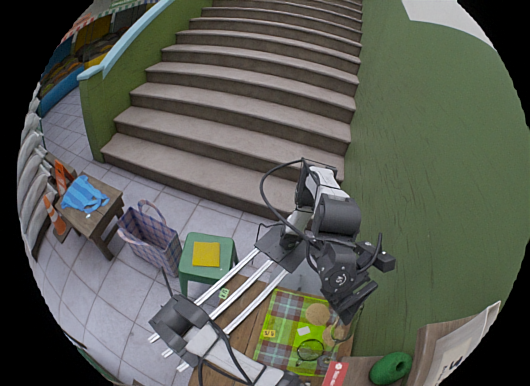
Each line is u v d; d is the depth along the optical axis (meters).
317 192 0.504
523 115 0.123
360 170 1.492
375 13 1.813
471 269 0.304
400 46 1.035
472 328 0.109
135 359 0.887
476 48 0.293
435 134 0.616
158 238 1.493
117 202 1.388
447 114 0.543
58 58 2.636
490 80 0.274
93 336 0.837
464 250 0.356
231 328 0.673
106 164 2.120
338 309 0.392
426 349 0.162
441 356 0.132
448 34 0.458
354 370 0.343
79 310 0.940
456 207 0.439
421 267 0.518
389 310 0.585
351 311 0.419
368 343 0.595
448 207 0.476
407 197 0.744
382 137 1.187
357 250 0.494
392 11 1.176
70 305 0.910
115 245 1.507
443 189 0.521
